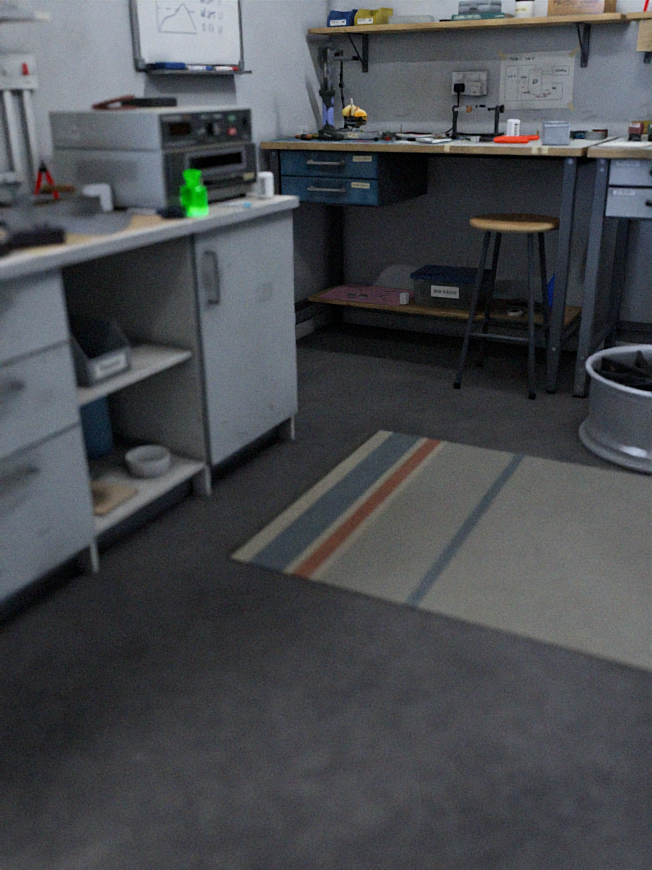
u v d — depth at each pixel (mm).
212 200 2431
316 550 2115
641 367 2748
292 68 3484
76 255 1752
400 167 3350
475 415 2965
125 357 2066
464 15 3212
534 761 1454
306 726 1541
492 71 3418
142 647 1766
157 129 2102
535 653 1728
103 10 2537
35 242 1732
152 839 1315
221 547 2144
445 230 3745
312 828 1330
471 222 3041
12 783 1425
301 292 3863
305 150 3487
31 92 2357
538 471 2523
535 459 2604
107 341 2095
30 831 1333
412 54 3548
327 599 1920
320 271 3986
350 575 2005
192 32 2887
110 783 1422
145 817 1355
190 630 1819
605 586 1945
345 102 3762
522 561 2052
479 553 2090
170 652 1749
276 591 1954
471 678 1658
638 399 2470
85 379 1970
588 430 2708
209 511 2326
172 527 2245
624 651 1723
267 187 2415
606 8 3011
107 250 1829
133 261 2236
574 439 2754
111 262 2275
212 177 2298
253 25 3201
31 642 1788
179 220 2069
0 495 1713
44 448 1797
